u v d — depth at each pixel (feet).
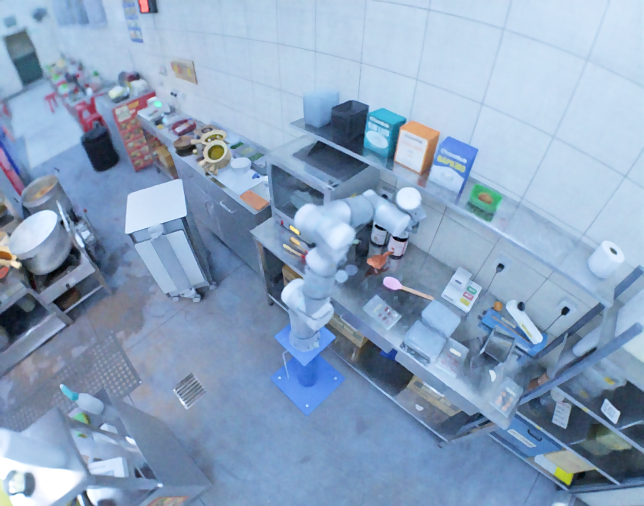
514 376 4.023
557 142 3.022
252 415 6.191
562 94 2.684
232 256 9.228
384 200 4.055
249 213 6.420
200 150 7.993
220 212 7.831
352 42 4.248
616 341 2.515
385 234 5.550
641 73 1.933
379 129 4.219
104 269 8.766
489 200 3.675
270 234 5.972
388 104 4.510
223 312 7.938
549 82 2.719
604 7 1.858
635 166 2.428
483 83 3.305
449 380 4.061
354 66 4.502
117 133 11.004
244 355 7.155
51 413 2.192
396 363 6.450
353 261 5.548
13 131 17.390
